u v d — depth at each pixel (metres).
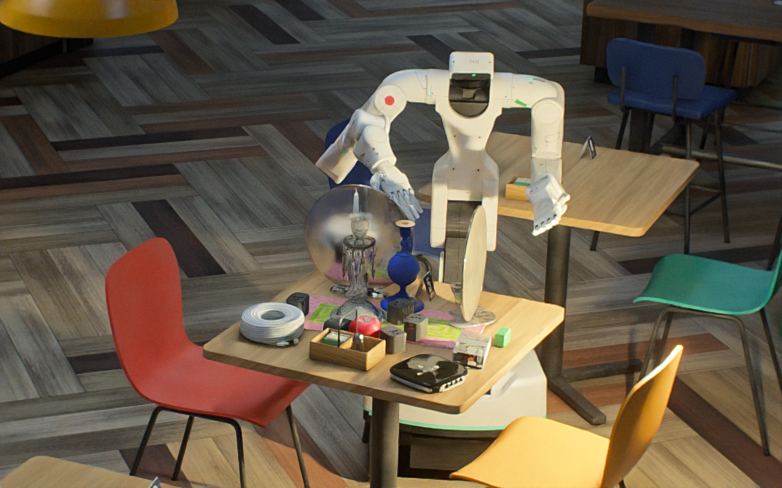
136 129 9.674
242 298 7.729
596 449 5.556
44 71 10.559
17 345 7.259
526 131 9.812
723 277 6.798
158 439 6.585
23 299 7.661
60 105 10.004
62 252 8.131
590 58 10.557
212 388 5.878
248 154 9.365
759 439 6.706
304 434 6.648
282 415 6.778
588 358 7.288
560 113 6.044
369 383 5.220
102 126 9.703
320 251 5.791
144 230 8.392
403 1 12.180
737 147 9.665
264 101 10.162
